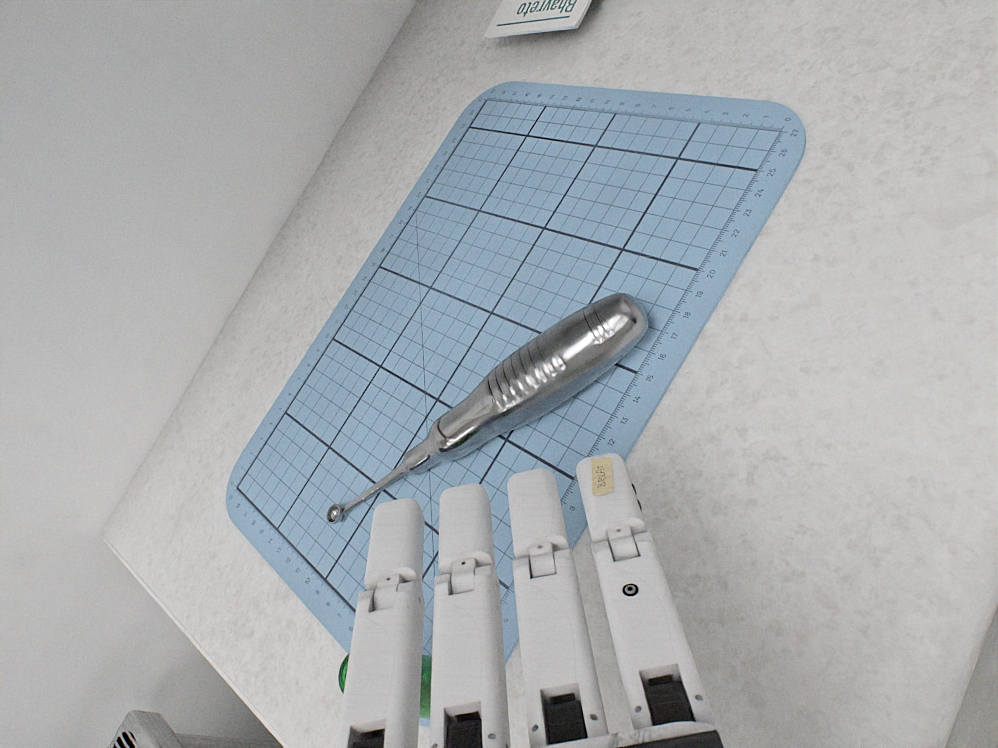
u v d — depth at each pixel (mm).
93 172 432
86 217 436
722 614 243
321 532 364
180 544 429
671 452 278
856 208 278
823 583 230
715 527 257
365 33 534
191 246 483
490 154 418
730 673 234
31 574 461
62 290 436
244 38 475
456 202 417
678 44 373
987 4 284
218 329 510
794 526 242
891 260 262
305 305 463
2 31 386
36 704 483
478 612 170
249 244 511
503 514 307
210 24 458
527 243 369
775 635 231
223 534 410
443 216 418
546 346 292
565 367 289
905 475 230
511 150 409
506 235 381
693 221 317
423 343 381
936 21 294
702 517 261
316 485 381
